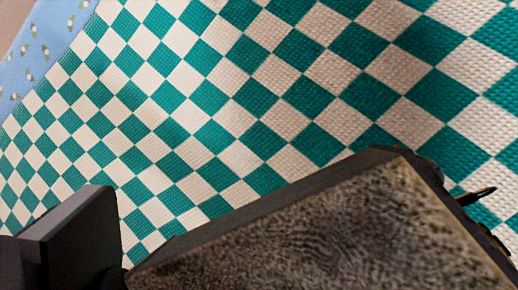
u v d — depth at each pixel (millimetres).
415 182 58
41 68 236
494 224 119
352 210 61
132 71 196
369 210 60
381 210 59
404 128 132
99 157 210
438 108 126
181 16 180
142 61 192
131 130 197
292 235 64
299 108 151
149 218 192
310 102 148
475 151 121
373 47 136
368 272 58
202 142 175
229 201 168
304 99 150
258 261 65
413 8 130
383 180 60
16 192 250
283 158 154
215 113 171
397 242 57
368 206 60
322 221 62
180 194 181
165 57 185
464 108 123
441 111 126
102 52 207
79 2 218
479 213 121
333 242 61
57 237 77
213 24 171
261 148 159
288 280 63
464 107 123
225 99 168
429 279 55
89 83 212
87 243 87
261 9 159
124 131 200
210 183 173
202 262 69
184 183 180
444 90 125
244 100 163
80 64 216
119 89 201
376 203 59
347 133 141
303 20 150
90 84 212
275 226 65
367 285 58
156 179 189
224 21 168
